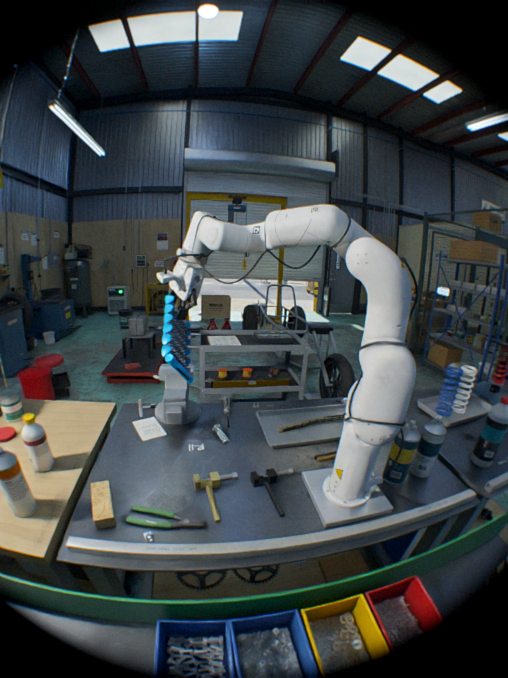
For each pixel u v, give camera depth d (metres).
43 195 5.057
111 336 5.085
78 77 4.453
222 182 6.596
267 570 1.013
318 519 0.582
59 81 4.303
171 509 0.604
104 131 5.888
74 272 6.118
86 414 0.974
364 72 4.591
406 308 0.479
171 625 0.302
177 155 6.349
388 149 6.821
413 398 1.169
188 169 6.275
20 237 4.411
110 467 0.722
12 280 4.304
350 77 4.937
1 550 0.401
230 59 4.736
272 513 0.605
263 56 4.646
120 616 0.318
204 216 0.676
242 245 0.711
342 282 7.818
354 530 0.518
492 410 0.667
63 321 4.674
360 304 8.079
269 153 6.187
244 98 6.009
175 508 0.608
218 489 0.680
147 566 0.447
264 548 0.487
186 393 0.974
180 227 6.827
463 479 0.690
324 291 7.558
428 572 0.398
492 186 7.441
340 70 4.758
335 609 0.340
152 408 1.059
